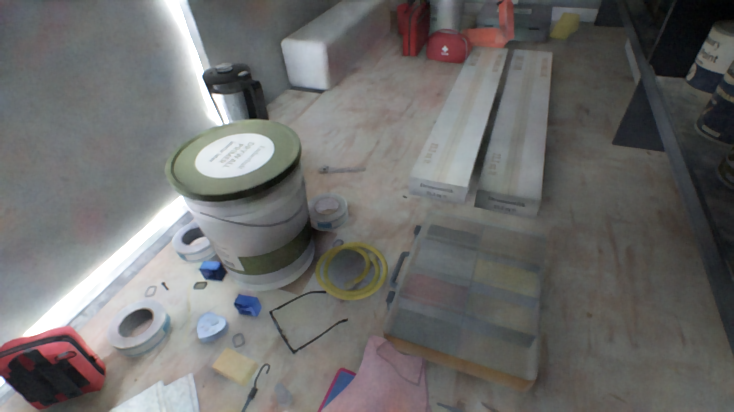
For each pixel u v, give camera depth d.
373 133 1.581
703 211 0.722
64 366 0.741
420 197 1.264
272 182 0.783
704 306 0.916
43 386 0.748
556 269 1.019
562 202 1.213
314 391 0.810
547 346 0.860
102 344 0.917
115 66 1.170
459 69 2.025
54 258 1.118
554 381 0.802
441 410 0.770
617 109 1.633
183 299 1.003
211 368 0.859
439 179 1.208
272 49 1.777
